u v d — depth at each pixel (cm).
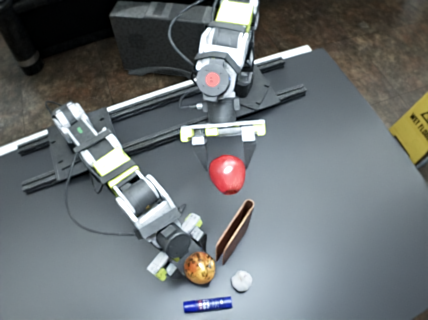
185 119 111.3
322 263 88.4
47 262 89.1
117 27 201.1
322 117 111.2
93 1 216.4
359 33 254.2
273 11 266.1
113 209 96.6
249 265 88.6
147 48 212.5
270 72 120.9
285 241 91.6
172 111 112.9
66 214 95.9
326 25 258.1
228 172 66.7
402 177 100.2
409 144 193.1
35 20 210.0
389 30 257.1
